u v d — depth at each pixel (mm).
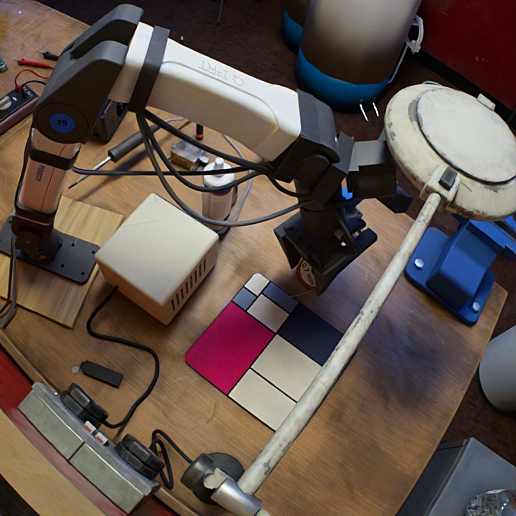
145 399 605
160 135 831
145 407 600
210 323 671
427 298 732
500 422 1499
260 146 428
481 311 716
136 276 594
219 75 378
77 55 367
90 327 634
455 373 672
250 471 218
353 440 608
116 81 344
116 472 335
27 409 348
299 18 2136
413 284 741
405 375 664
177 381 624
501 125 426
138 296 613
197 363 636
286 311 690
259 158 829
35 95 813
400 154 406
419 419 631
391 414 632
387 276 306
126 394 605
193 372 633
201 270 654
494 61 2127
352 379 653
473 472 556
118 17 336
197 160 785
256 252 736
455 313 716
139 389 611
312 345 669
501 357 1439
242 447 589
